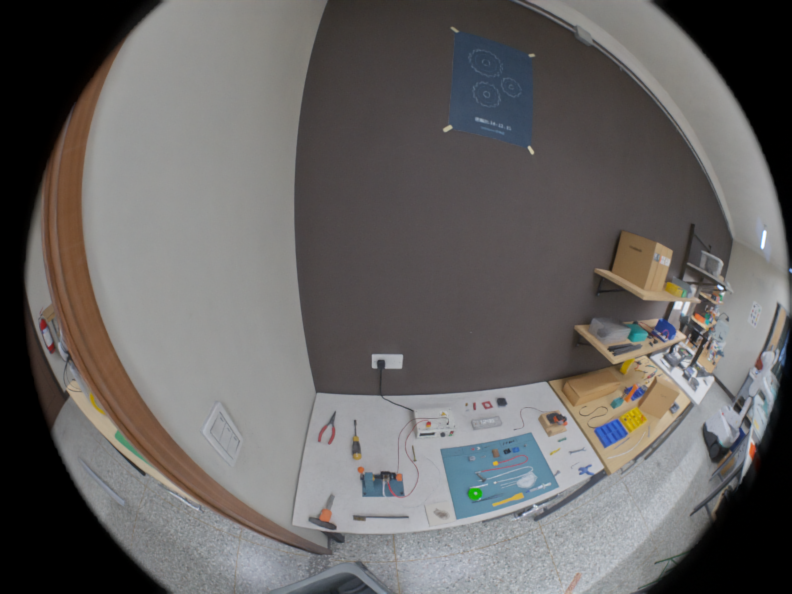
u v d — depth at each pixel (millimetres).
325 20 358
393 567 634
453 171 647
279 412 541
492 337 923
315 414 836
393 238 718
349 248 716
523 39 421
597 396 919
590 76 467
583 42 371
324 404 893
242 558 432
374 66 477
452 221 713
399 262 753
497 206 704
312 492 529
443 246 745
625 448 599
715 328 1448
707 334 754
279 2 148
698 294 1113
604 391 915
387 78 501
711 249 958
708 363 951
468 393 1027
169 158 147
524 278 825
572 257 809
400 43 442
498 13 364
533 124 586
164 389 166
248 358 409
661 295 619
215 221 282
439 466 678
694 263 969
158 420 140
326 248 708
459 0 339
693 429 893
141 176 112
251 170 361
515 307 874
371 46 439
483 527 866
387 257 742
